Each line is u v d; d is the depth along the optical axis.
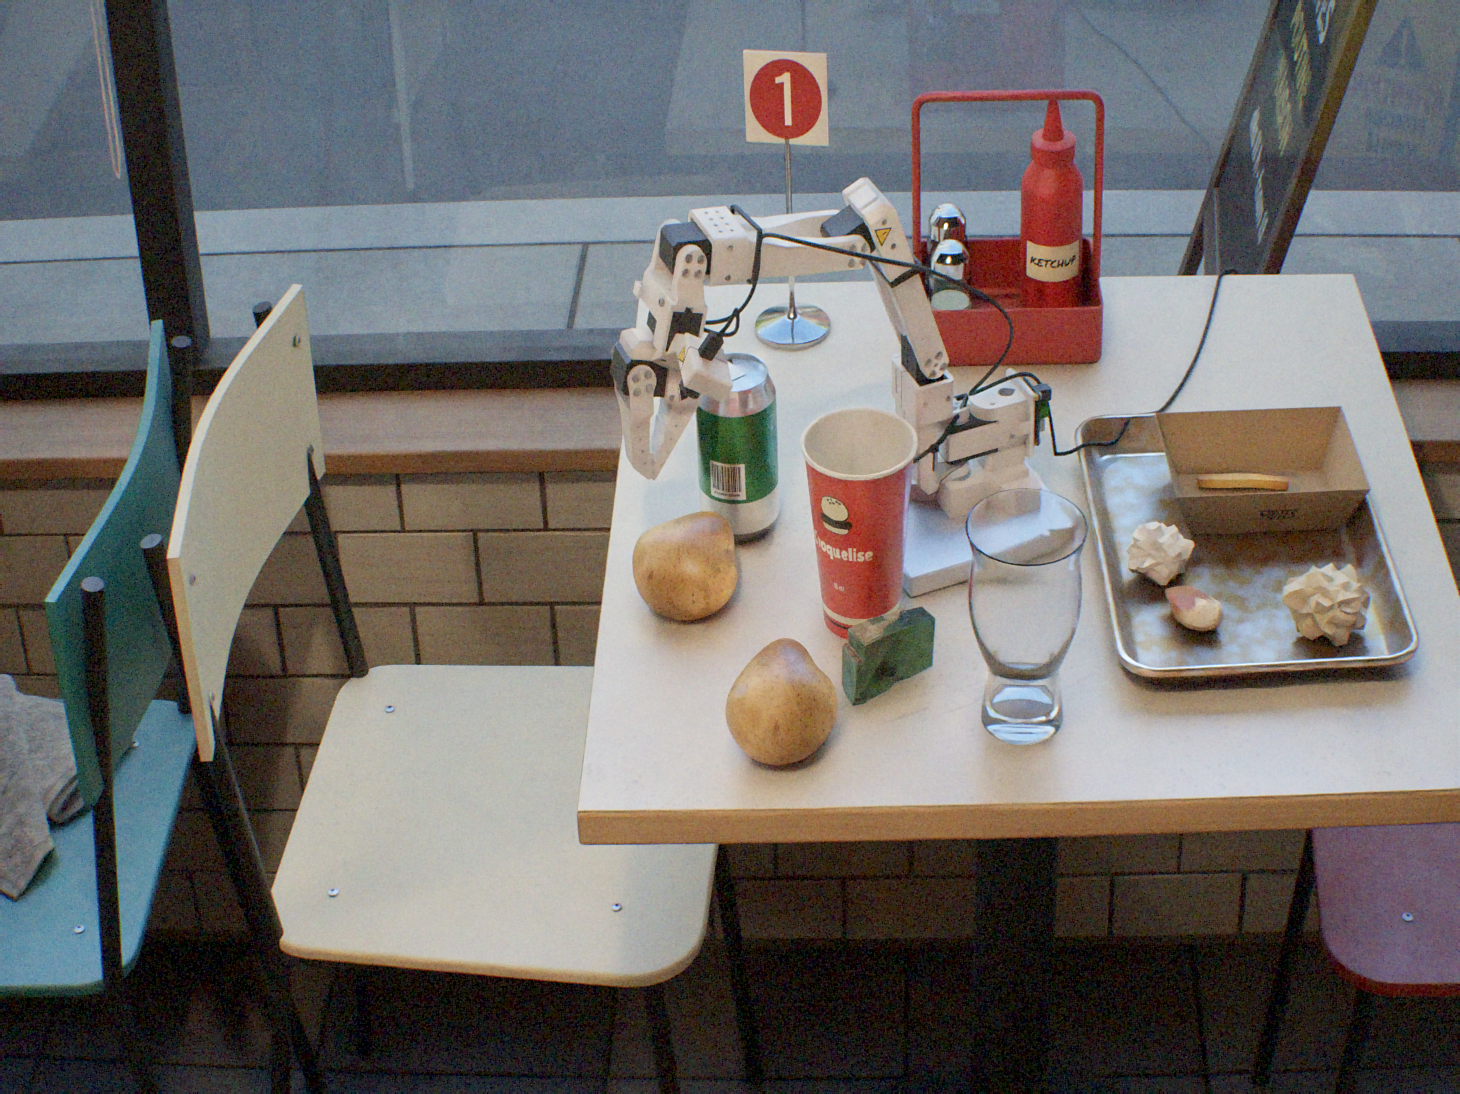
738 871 2.725
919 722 1.821
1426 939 2.035
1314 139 2.976
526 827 2.218
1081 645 1.883
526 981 2.756
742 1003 2.561
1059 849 2.686
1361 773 1.746
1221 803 1.737
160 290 2.535
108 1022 2.726
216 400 2.097
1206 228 3.573
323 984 2.766
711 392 1.781
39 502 2.557
